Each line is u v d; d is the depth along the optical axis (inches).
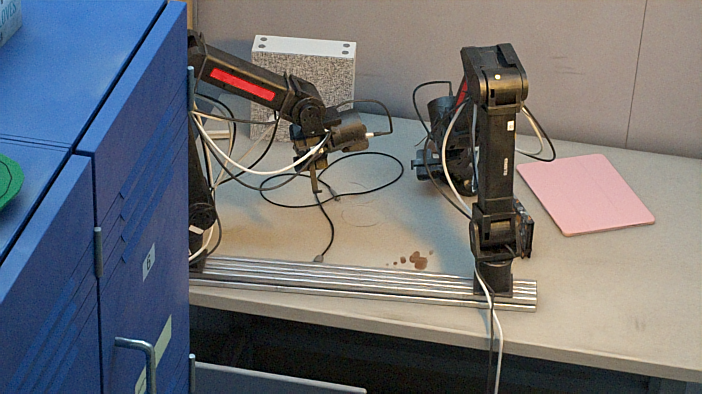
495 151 124.31
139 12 71.67
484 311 128.95
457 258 134.25
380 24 147.37
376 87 150.50
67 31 70.13
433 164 139.38
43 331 60.15
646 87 145.61
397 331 127.81
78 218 62.45
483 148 124.84
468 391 164.90
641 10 142.20
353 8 147.10
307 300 129.18
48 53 68.63
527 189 142.45
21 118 64.63
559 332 127.26
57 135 63.78
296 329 162.31
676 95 145.45
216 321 166.67
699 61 143.50
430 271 130.65
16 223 59.16
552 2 143.35
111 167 65.54
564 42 144.96
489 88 122.12
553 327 127.71
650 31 142.99
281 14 148.69
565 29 144.35
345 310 128.38
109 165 65.25
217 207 138.58
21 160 62.33
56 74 67.33
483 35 146.06
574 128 148.84
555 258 134.76
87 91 66.39
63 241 61.13
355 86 150.85
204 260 130.23
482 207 126.46
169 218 75.05
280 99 124.07
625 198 141.24
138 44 69.81
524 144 148.06
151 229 72.42
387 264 133.25
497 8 144.56
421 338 127.72
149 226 72.04
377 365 165.40
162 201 73.50
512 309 129.03
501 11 144.63
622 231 138.10
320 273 129.89
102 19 71.06
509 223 126.83
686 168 146.00
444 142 128.35
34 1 72.08
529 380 159.18
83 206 62.82
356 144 129.96
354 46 144.05
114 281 68.13
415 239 136.08
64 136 63.74
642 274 133.51
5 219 59.33
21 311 57.81
